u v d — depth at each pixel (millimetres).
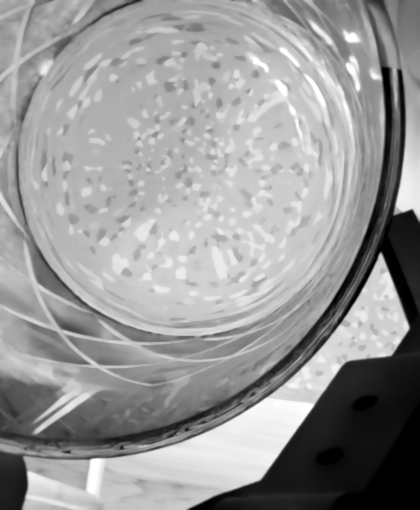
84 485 1299
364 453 109
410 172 371
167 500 1291
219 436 624
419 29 402
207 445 693
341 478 106
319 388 403
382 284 410
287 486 109
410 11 378
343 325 407
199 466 896
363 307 408
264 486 110
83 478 1300
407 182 381
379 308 408
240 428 567
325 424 116
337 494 100
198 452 757
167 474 1073
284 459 113
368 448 109
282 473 111
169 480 1181
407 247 167
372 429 112
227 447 687
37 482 576
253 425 545
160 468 994
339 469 108
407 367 121
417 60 420
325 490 105
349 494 100
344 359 404
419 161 356
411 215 178
